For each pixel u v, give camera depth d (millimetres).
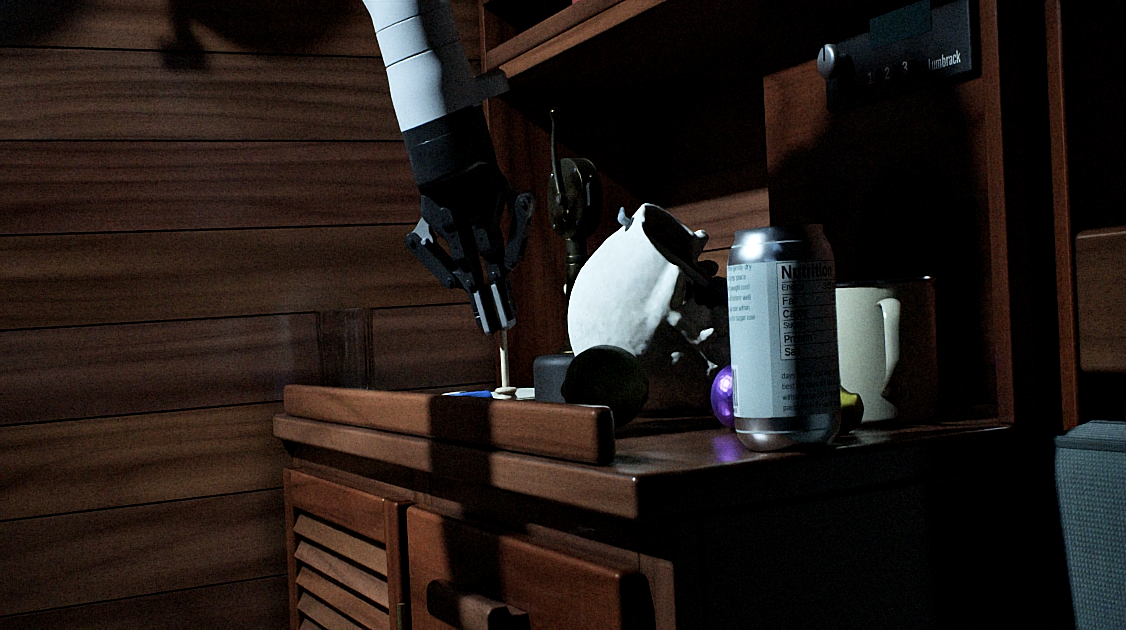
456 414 991
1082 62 862
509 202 1151
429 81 1115
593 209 1293
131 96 1478
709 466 760
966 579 844
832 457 797
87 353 1453
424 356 1630
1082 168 860
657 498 742
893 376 880
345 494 1280
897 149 1116
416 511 1090
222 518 1517
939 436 838
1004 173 863
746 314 800
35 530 1427
